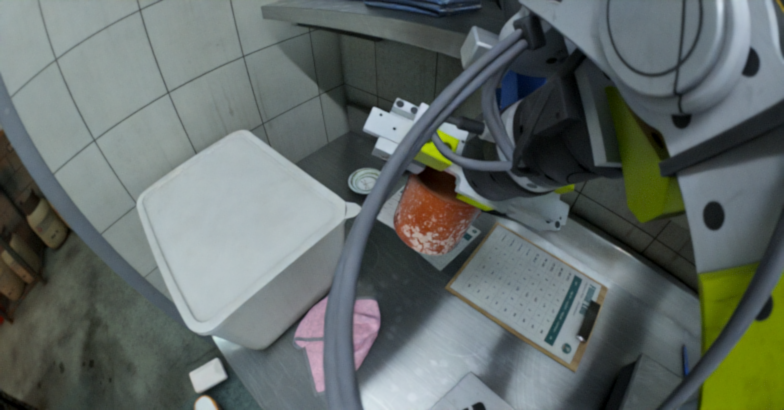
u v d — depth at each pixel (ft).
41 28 0.624
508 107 0.568
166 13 1.326
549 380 1.477
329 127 3.134
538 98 0.375
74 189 1.275
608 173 0.362
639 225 1.636
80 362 3.143
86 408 2.552
